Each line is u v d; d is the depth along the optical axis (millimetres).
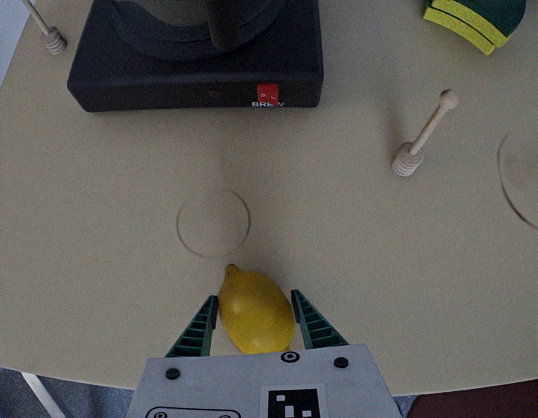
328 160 326
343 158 326
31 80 367
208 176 326
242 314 247
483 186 314
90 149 338
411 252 301
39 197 327
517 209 307
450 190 314
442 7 336
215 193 321
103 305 298
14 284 305
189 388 150
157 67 295
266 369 160
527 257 294
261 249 307
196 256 307
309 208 315
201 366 164
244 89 303
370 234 307
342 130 333
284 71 289
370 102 341
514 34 364
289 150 330
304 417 130
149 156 333
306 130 335
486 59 354
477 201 311
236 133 336
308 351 171
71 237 315
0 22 659
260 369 160
